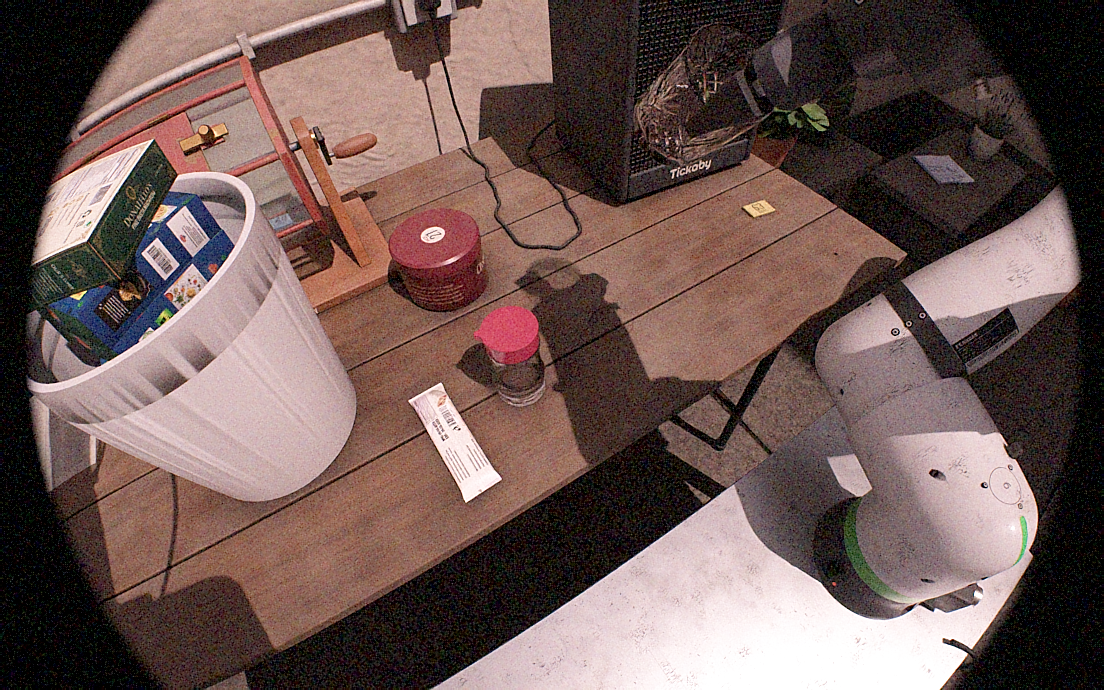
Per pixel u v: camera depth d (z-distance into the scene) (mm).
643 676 483
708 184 796
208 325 305
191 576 439
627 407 540
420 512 478
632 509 1187
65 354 362
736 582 537
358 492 494
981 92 182
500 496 484
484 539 1162
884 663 463
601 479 1240
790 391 1370
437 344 613
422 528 467
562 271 684
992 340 395
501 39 875
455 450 503
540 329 619
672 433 1310
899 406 412
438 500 485
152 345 275
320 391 457
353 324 643
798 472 615
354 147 682
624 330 610
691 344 590
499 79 933
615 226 740
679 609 524
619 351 590
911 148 2153
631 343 596
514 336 464
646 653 498
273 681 964
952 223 1451
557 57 741
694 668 484
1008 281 378
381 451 523
